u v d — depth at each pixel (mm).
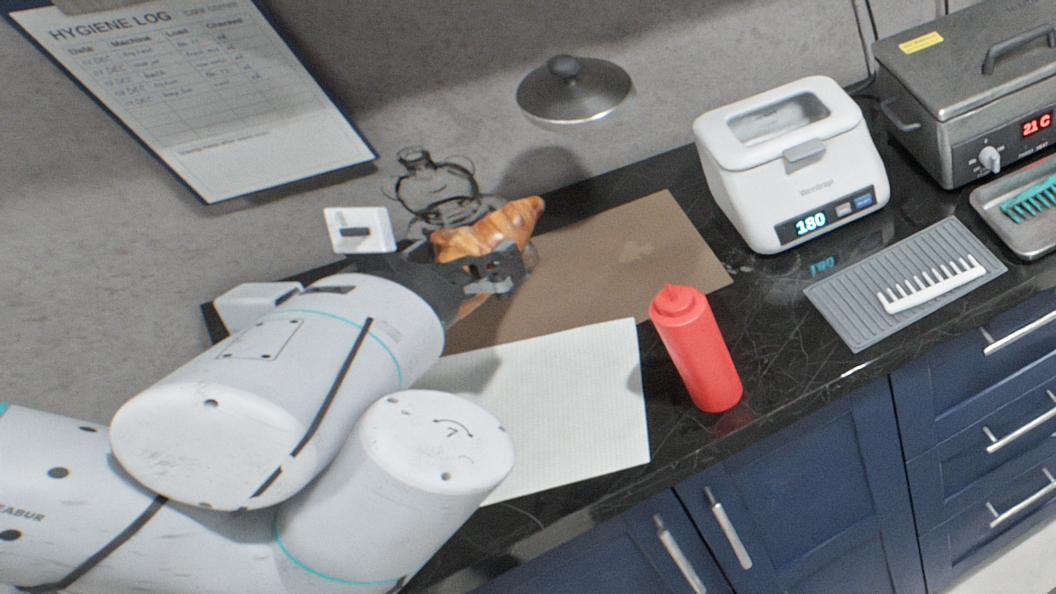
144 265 1088
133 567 658
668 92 1284
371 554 709
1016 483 1647
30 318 1070
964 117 1191
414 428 701
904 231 1237
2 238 1012
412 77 1100
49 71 946
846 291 1162
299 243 1154
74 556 641
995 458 1540
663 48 1240
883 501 1389
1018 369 1383
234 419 628
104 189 1025
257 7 971
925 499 1470
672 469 1012
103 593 667
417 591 916
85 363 1125
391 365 739
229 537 693
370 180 1149
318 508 694
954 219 1246
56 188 1005
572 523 976
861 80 1441
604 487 986
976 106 1192
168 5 937
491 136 1190
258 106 1022
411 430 698
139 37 941
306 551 702
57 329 1089
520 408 1045
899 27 1439
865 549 1474
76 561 643
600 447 1016
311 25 1020
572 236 1209
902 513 1453
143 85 965
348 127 1077
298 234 1147
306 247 1161
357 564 712
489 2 1093
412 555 730
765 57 1335
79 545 640
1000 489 1622
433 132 1150
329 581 715
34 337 1083
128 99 967
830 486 1281
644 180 1284
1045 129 1297
